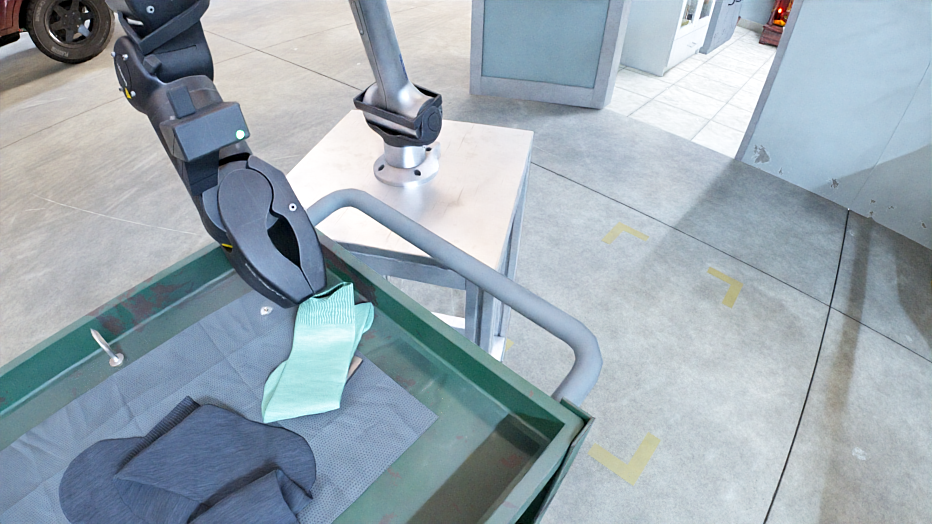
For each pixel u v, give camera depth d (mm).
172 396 372
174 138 235
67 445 326
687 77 3176
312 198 672
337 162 750
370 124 677
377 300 450
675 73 3224
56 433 332
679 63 3414
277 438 345
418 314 406
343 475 331
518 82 2619
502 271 1056
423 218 640
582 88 2564
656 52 3068
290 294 360
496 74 2625
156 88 330
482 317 636
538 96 2653
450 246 468
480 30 2456
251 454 329
